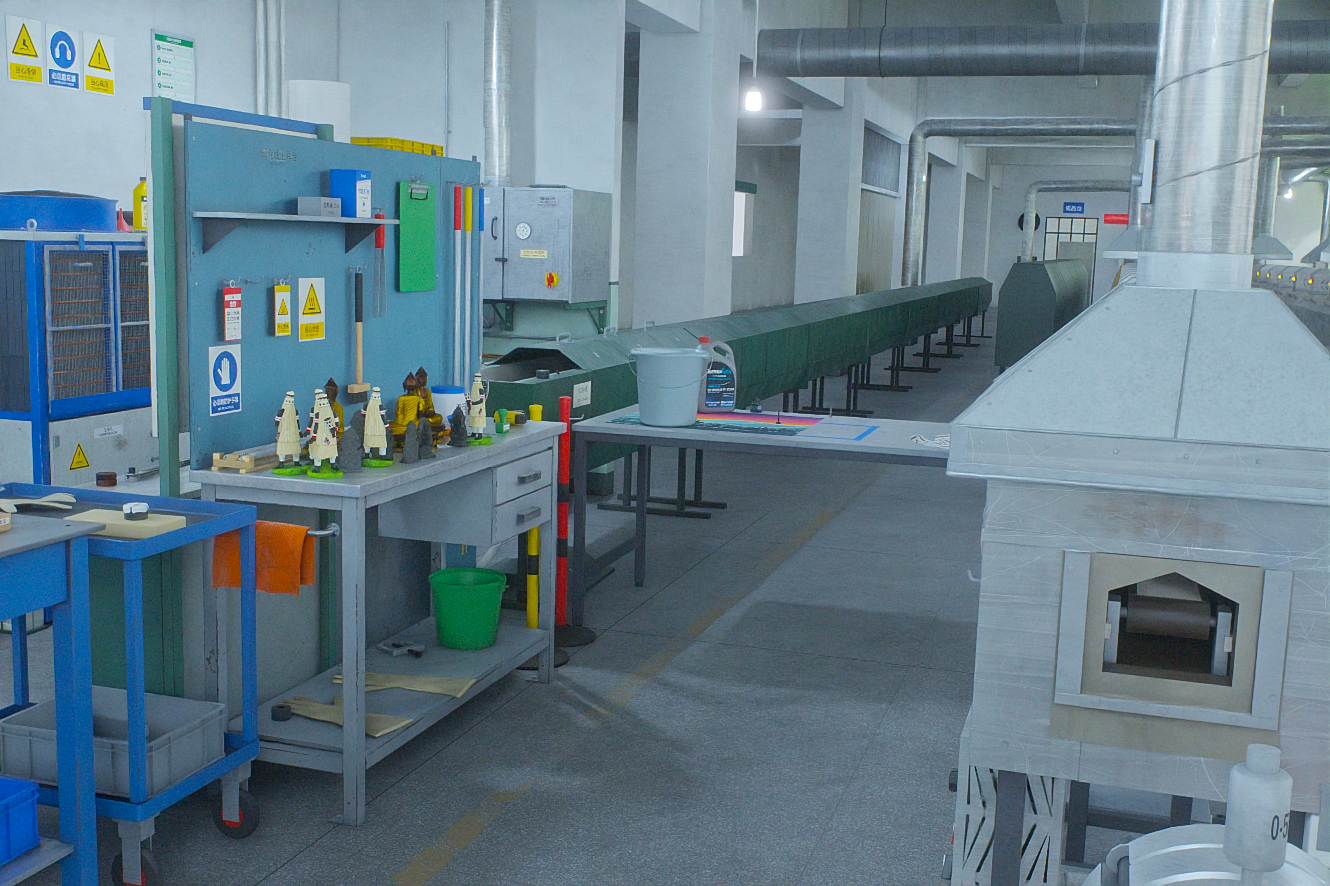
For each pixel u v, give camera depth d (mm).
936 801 3718
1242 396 1830
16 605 2630
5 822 2729
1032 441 1853
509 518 4196
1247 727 1939
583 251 7385
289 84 4172
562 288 7274
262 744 3520
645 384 5109
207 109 3493
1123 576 1964
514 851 3340
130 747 2942
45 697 4322
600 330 7782
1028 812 2181
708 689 4590
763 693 4566
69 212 5230
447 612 4301
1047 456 1849
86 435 5164
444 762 3889
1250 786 814
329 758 3448
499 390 5234
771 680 4704
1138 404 1851
